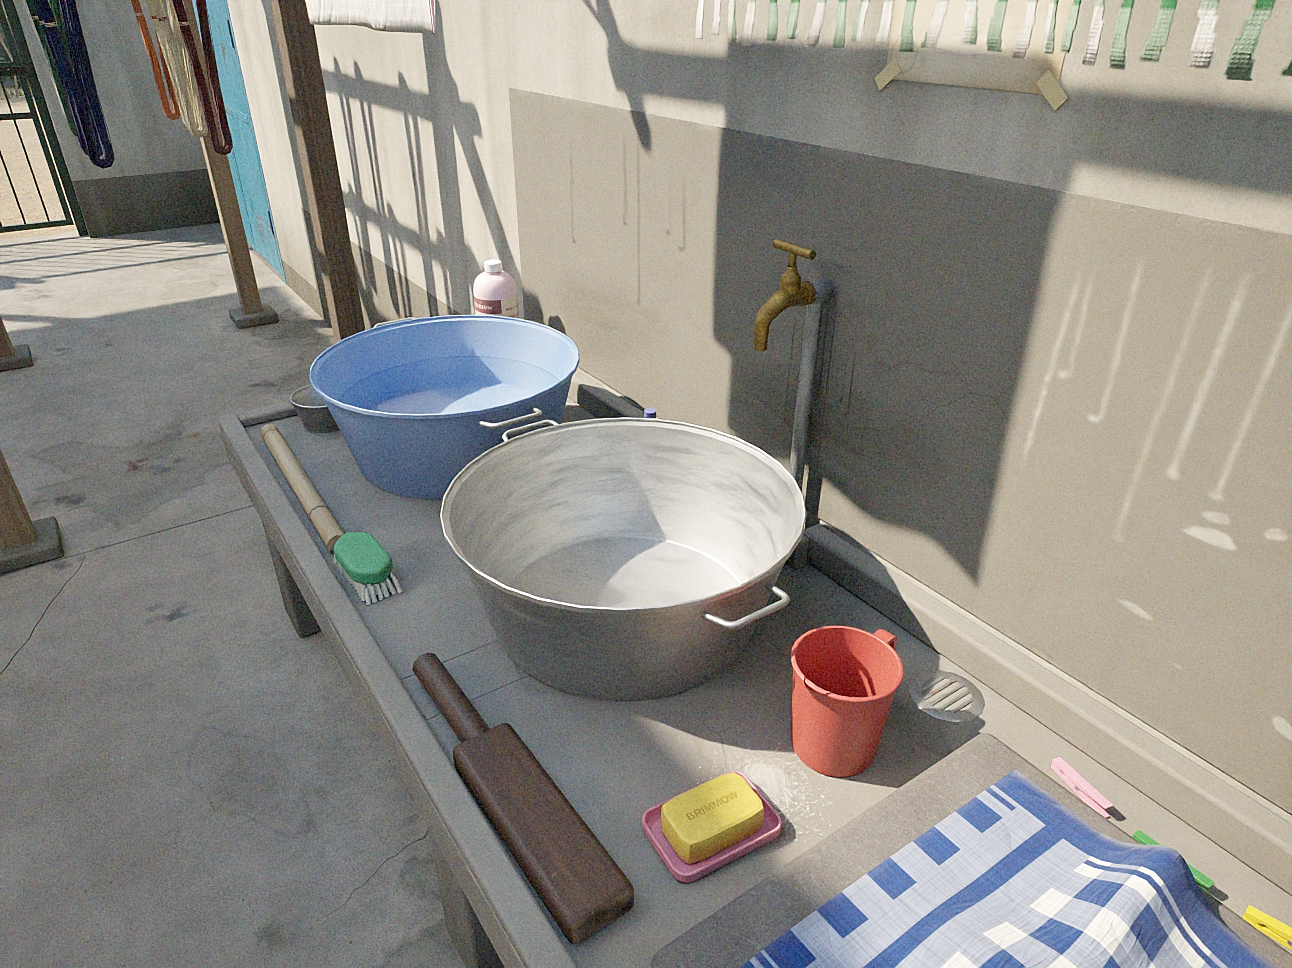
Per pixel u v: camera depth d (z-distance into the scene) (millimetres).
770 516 1131
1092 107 776
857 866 734
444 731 958
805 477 1252
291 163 3227
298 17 1879
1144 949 650
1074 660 956
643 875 804
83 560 2027
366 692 1025
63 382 2939
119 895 1280
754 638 1098
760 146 1136
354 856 1339
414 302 2500
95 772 1480
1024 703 981
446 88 1903
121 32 4330
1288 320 694
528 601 900
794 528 1023
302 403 1632
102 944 1214
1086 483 883
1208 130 705
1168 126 729
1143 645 881
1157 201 753
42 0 1851
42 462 2444
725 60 1149
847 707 840
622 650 922
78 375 2992
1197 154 717
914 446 1061
